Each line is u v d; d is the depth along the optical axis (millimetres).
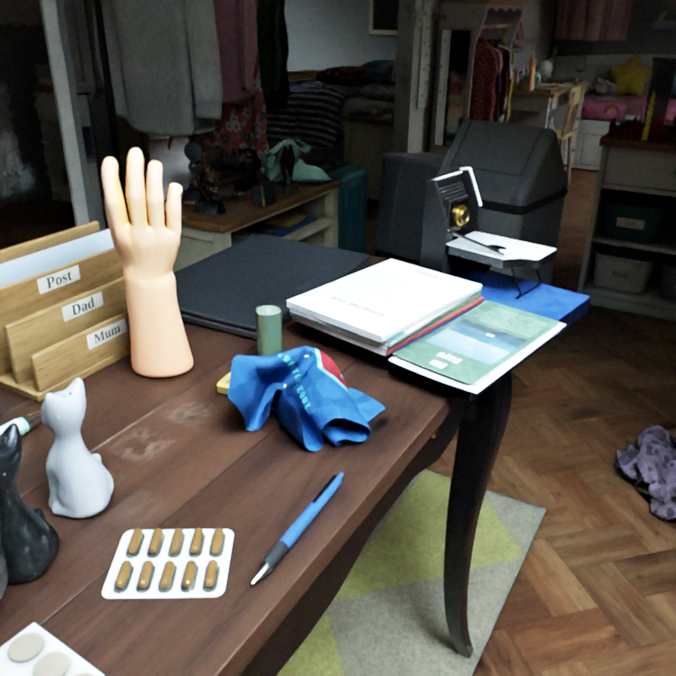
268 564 493
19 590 481
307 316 814
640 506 1835
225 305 893
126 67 2755
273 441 649
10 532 471
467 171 967
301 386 670
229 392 621
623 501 1852
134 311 727
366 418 681
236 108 3121
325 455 630
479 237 962
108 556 511
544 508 1813
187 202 2430
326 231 2904
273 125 5160
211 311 875
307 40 7550
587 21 5454
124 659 431
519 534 1722
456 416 956
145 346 739
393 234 3333
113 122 2577
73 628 452
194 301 904
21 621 457
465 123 2400
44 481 592
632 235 2900
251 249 1101
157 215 681
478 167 2309
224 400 716
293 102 5025
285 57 3046
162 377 758
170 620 459
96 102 3024
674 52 5885
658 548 1692
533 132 2254
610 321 2925
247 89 2815
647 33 5932
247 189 2613
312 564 511
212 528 540
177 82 2650
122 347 793
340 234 3083
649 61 5954
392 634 1442
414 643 1423
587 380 2456
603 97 5751
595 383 2437
